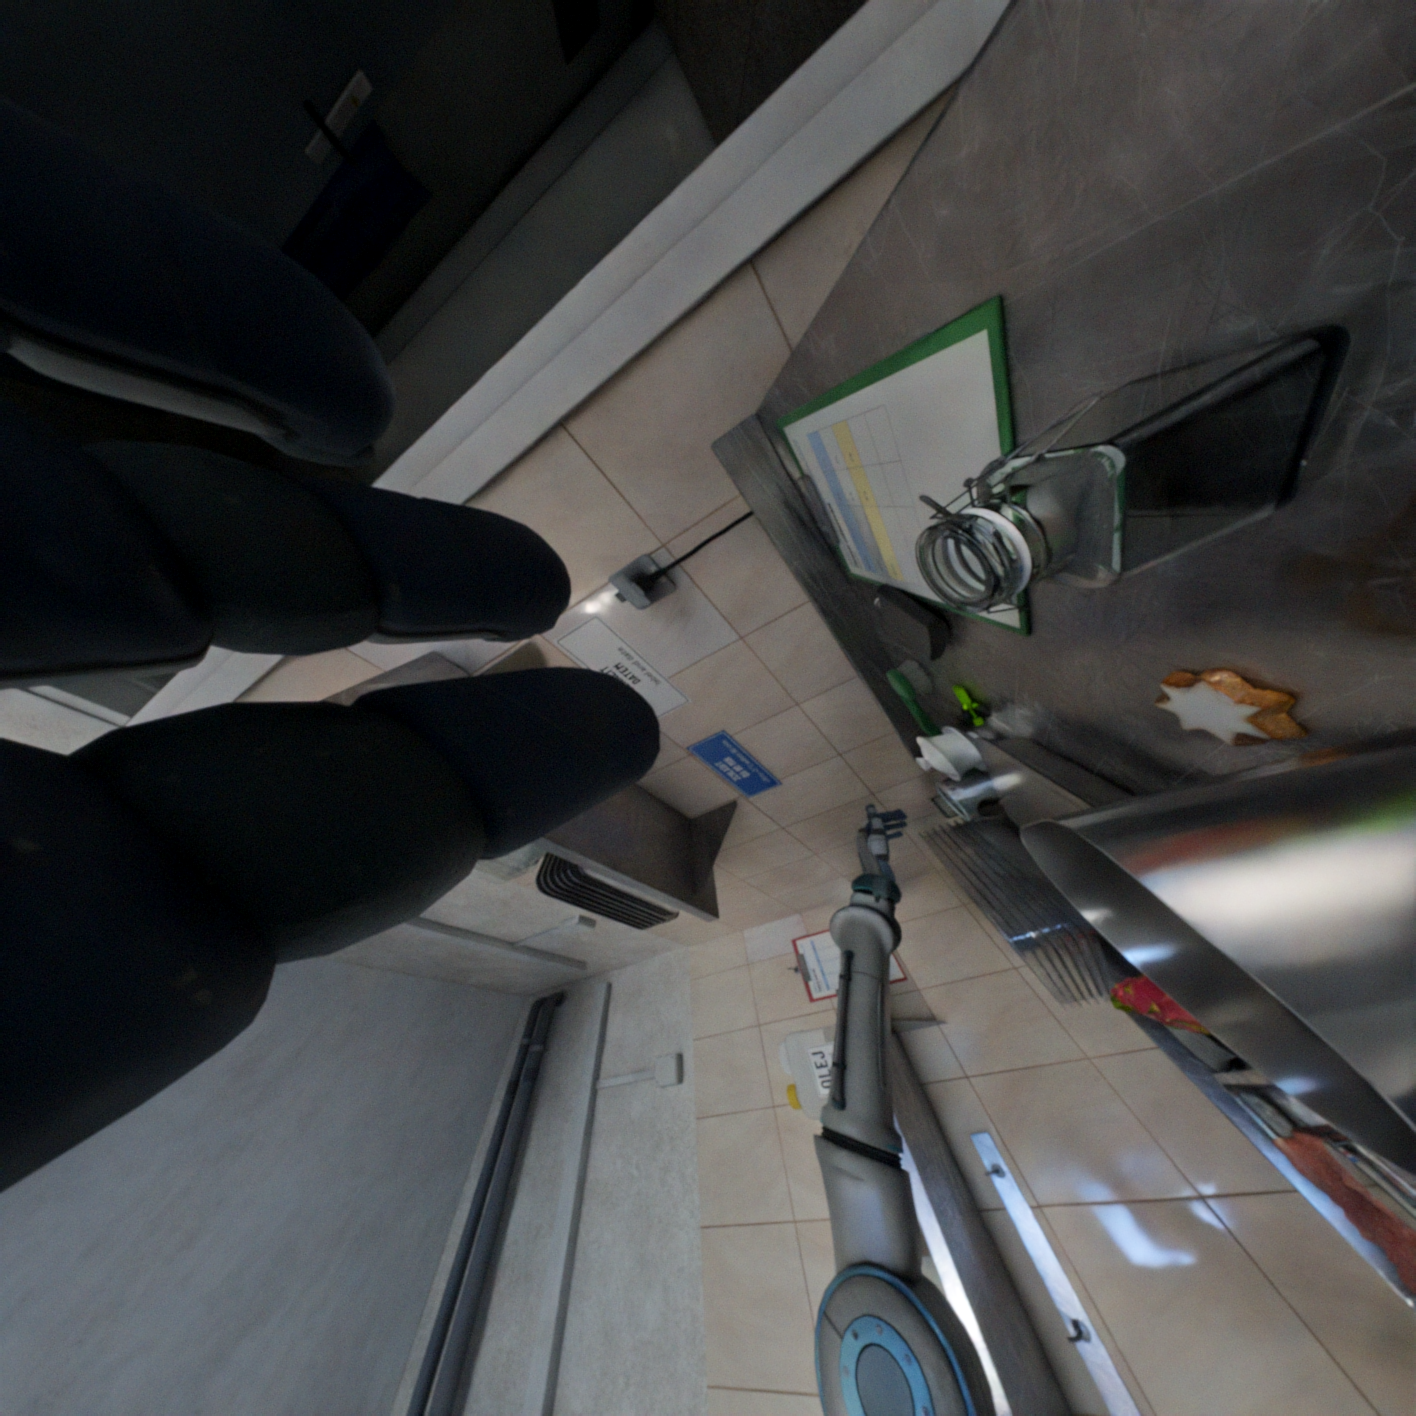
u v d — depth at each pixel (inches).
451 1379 35.69
